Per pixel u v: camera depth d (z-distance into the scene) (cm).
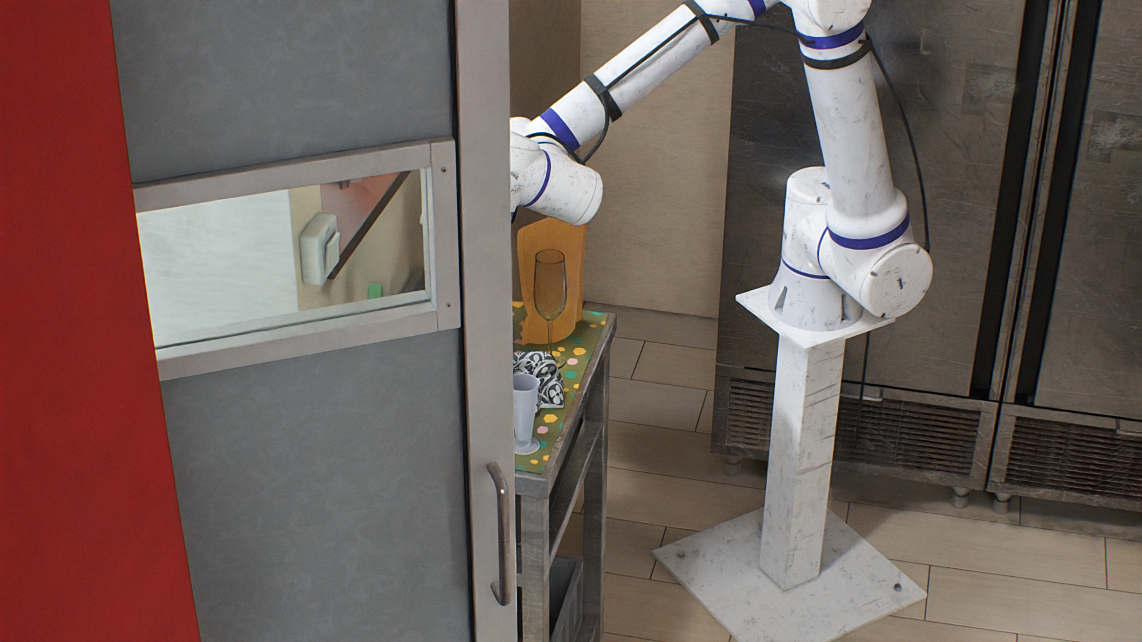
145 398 146.9
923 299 371.0
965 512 403.7
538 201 273.8
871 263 309.4
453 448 213.8
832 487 411.9
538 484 272.7
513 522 222.2
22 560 127.8
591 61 447.1
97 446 138.6
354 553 216.7
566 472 310.5
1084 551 391.0
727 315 384.6
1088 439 380.6
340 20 179.2
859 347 381.1
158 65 174.2
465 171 192.9
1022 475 390.6
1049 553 390.3
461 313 203.3
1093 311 362.7
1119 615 371.2
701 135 451.1
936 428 388.7
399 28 182.1
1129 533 396.8
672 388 448.3
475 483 216.6
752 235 372.5
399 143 189.0
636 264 476.5
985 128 346.8
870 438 394.9
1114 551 390.9
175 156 180.2
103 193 134.0
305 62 180.2
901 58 343.1
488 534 221.7
